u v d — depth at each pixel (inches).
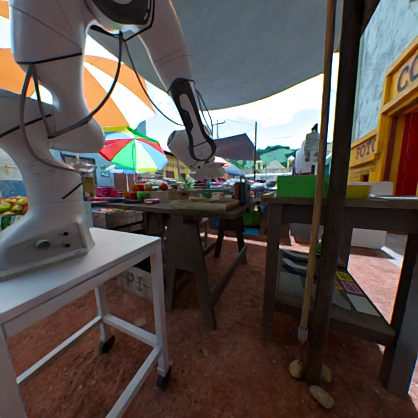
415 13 78.30
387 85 91.79
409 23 82.21
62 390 22.18
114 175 262.79
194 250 30.99
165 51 14.32
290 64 68.10
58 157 191.69
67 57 11.43
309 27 53.00
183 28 47.37
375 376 23.39
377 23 113.16
